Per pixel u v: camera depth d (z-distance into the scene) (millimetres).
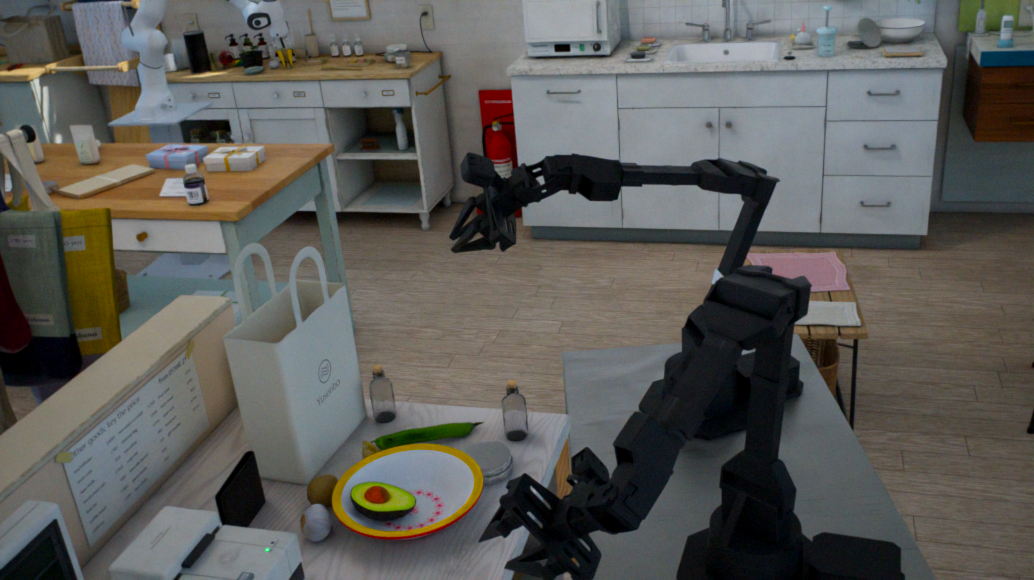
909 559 1388
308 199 3660
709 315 1200
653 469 1113
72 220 1748
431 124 4945
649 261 4456
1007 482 2848
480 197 1615
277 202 3444
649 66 4224
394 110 4827
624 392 1851
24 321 1662
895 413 3210
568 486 2986
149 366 1533
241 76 4856
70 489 1376
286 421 1492
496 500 1466
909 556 1394
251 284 3278
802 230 4379
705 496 1552
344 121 5025
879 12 4404
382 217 5249
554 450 1575
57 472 1350
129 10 5379
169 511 1287
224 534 1270
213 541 1259
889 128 4099
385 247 4861
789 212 4359
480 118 5118
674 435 1126
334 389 1597
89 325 1792
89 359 1806
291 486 1540
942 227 4540
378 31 5061
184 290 4020
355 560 1369
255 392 1489
